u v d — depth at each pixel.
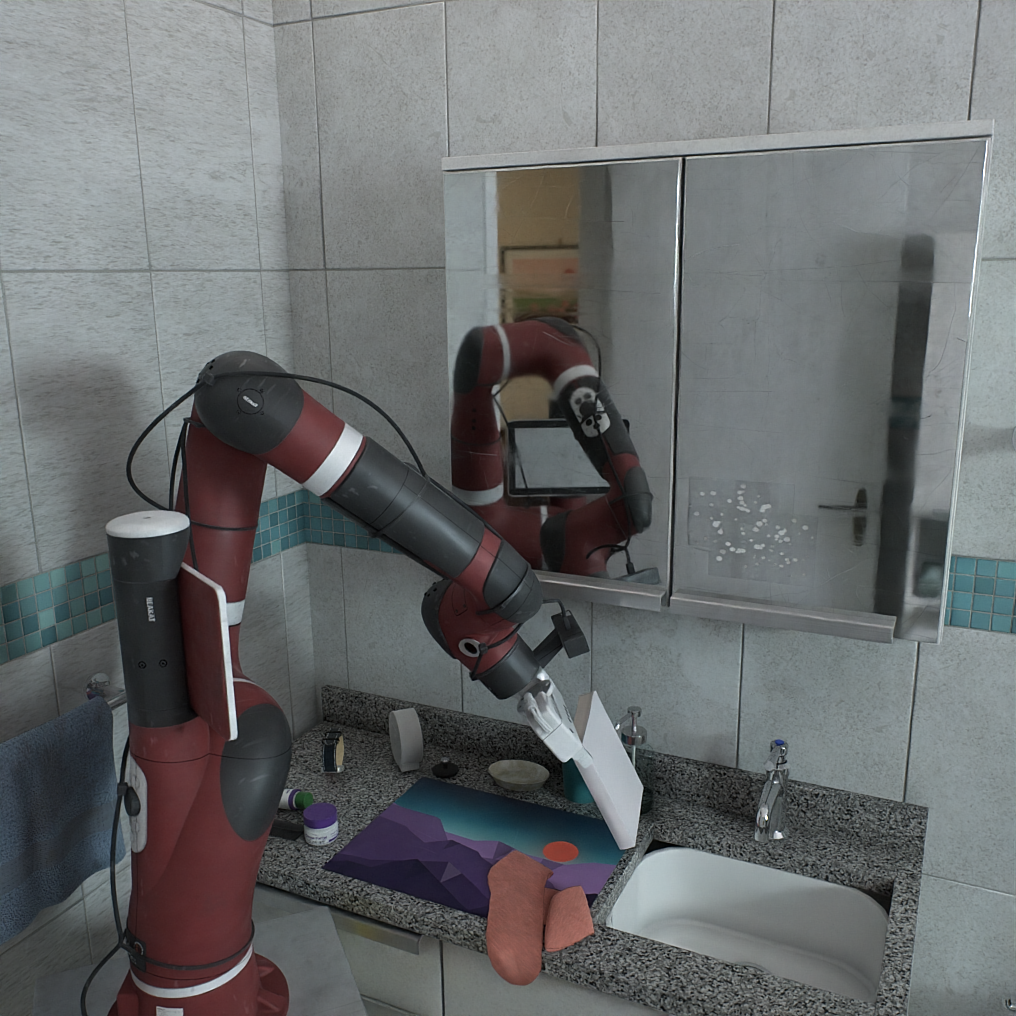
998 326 1.274
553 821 1.553
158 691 1.010
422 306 1.638
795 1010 1.152
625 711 1.641
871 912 1.398
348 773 1.713
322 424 1.077
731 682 1.546
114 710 1.469
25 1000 1.371
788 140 1.196
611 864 1.438
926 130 1.130
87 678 1.415
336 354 1.735
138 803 1.041
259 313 1.680
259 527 1.734
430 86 1.544
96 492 1.400
